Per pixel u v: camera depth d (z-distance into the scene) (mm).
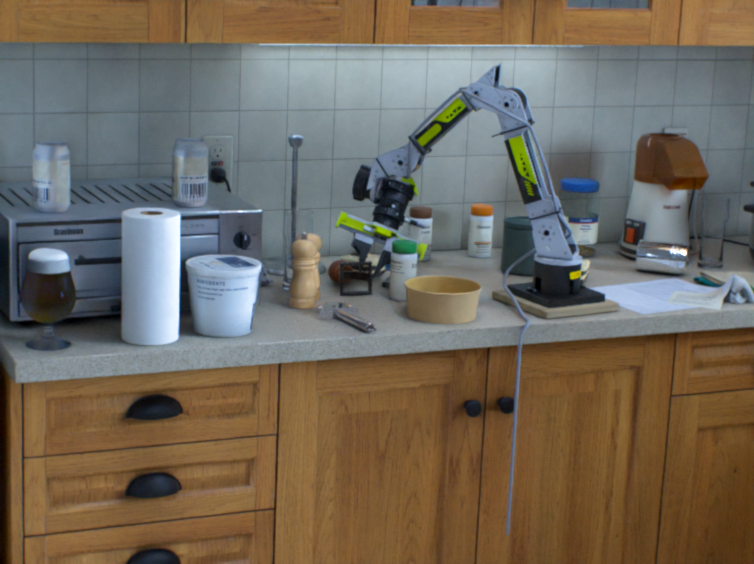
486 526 3185
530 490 3209
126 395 2834
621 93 3769
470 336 3025
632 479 3301
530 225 3433
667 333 3250
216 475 2930
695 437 3338
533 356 3137
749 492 3430
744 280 3306
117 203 3014
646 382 3257
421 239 3546
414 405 3061
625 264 3620
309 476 3004
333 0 3107
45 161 2872
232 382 2900
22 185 3151
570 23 3312
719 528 3420
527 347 3127
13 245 2841
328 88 3479
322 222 3546
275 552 3013
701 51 3829
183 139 3023
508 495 3121
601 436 3246
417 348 2986
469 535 3174
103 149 3316
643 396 3262
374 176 3249
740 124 3921
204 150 2991
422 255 3252
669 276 3521
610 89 3755
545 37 3296
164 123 3354
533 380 3159
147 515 2894
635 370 3249
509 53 3631
